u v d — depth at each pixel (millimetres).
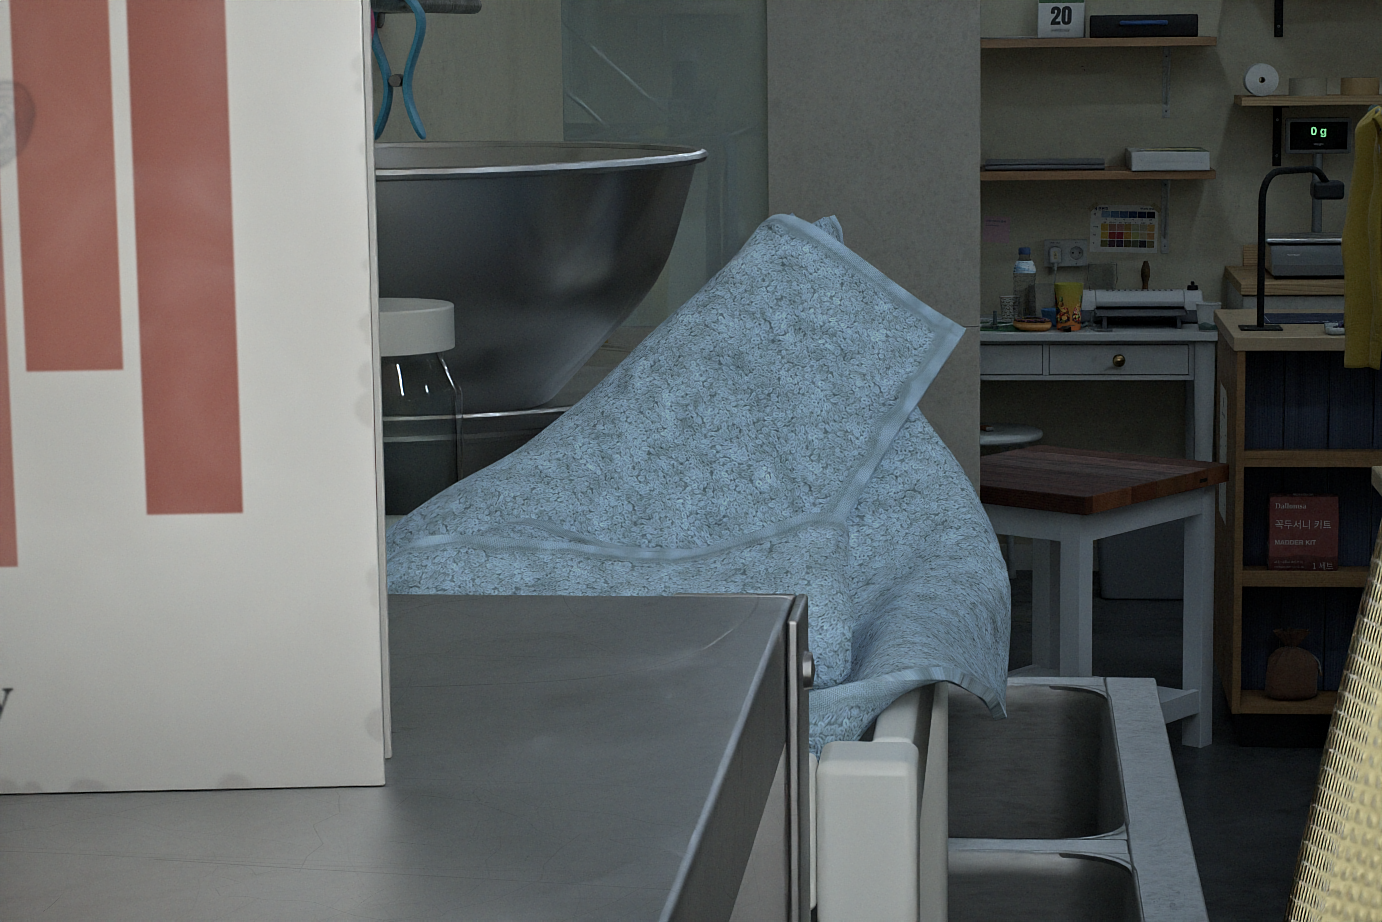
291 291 532
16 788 543
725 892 552
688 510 1067
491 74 2516
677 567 988
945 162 3013
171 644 540
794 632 695
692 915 494
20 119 525
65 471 535
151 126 526
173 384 533
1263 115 8181
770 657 660
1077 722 2799
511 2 2616
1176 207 8244
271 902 474
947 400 3050
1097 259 8289
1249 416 6361
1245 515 6394
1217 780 6063
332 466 537
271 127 527
